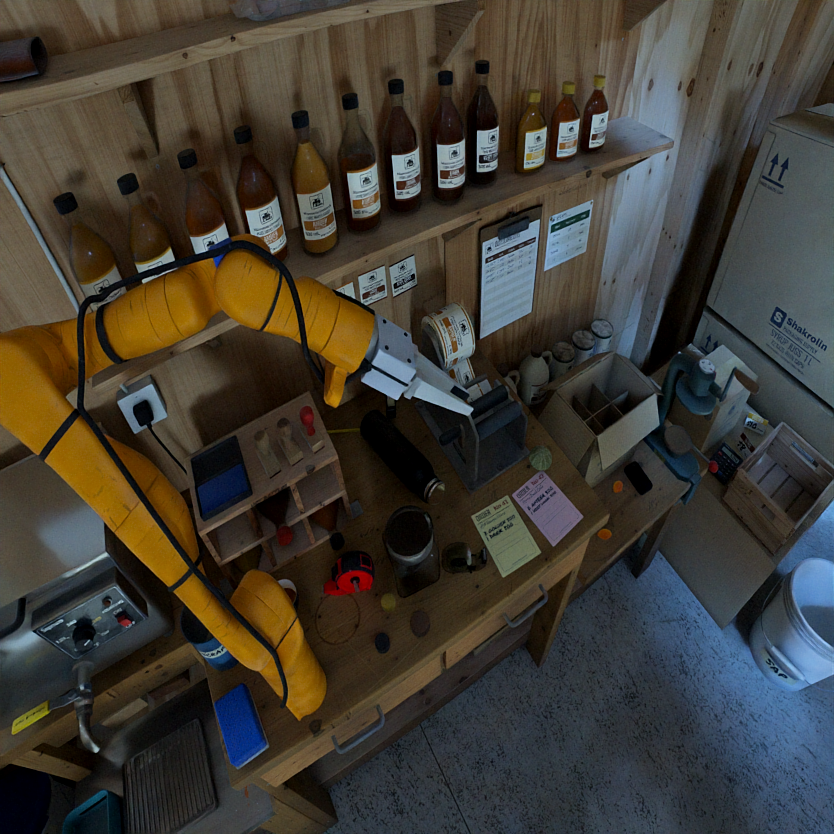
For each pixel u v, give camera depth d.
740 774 1.441
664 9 1.317
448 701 1.624
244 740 0.784
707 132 1.617
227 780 0.994
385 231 0.949
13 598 0.672
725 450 1.690
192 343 0.793
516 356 1.658
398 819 1.450
